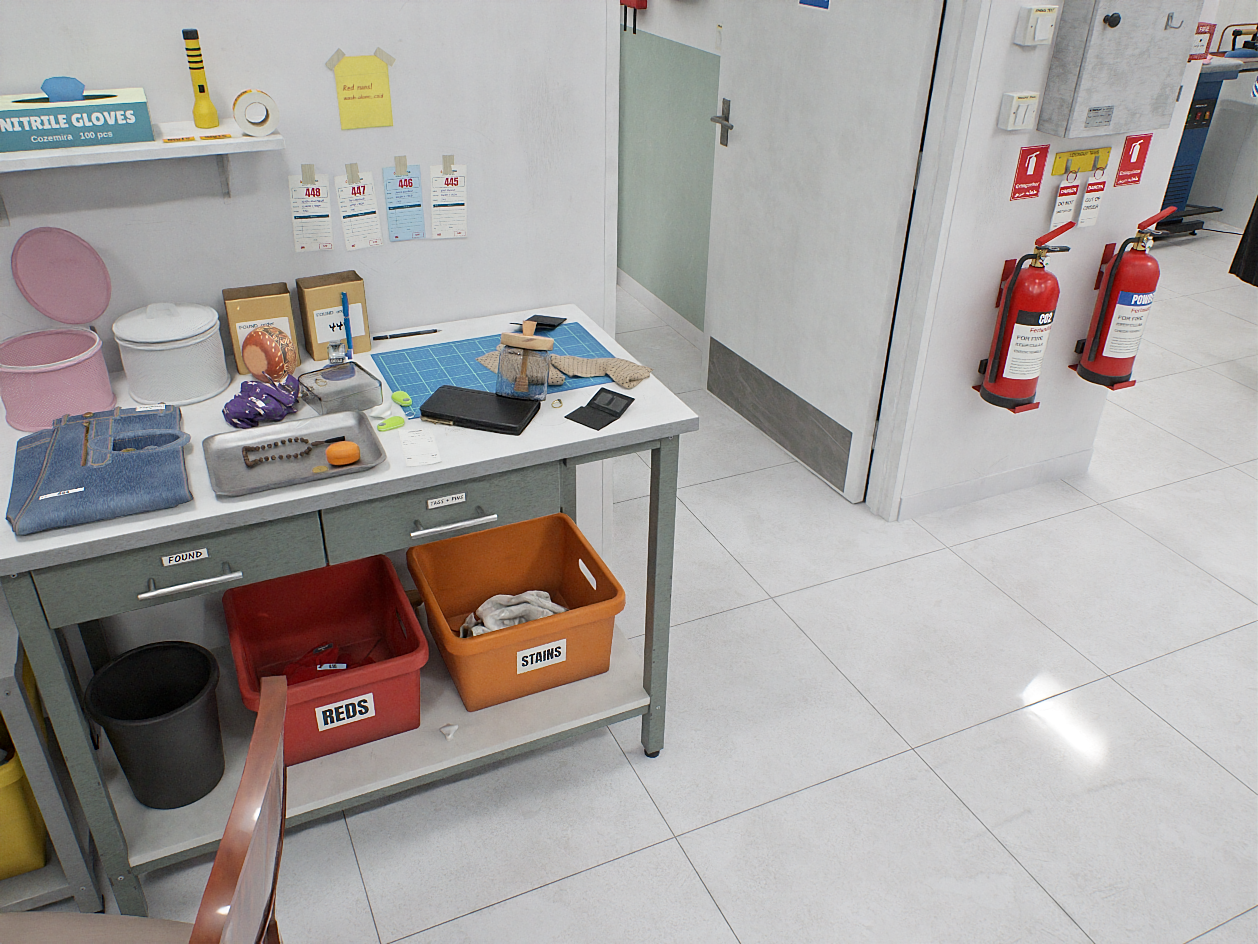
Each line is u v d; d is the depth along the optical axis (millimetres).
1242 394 4022
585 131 2172
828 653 2657
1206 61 5151
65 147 1661
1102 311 2978
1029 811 2225
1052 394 3231
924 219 2747
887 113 2739
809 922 1982
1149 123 2699
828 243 3081
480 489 1785
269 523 1645
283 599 2238
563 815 2192
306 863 2075
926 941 1952
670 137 4147
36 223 1823
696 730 2413
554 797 2233
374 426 1819
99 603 1587
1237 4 5656
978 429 3161
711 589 2881
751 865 2092
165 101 1818
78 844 1873
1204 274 5211
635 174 4509
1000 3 2459
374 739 2101
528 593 2399
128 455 1660
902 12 2611
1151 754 2375
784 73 3084
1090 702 2520
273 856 1112
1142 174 2936
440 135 2049
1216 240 5696
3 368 1719
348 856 2092
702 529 3138
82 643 2242
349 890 2023
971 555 3047
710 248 3675
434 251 2157
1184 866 2110
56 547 1488
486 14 1977
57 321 1914
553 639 2163
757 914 1995
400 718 2099
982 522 3202
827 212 3052
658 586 2081
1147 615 2818
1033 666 2629
